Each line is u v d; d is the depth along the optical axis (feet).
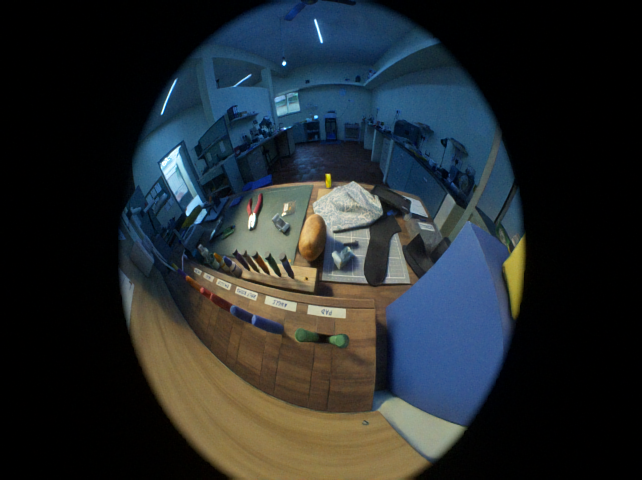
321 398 0.331
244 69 3.341
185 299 0.538
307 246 0.829
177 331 0.206
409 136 3.869
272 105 7.173
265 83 5.308
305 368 0.408
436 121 1.992
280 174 8.257
